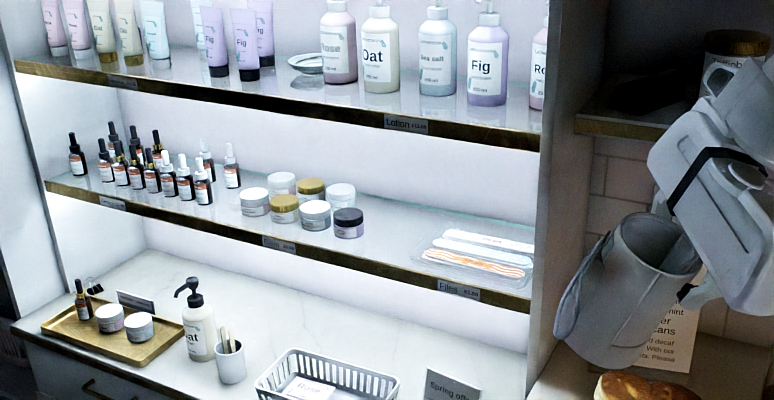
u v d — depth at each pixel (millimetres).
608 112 1006
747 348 1238
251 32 1275
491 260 1234
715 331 1269
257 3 1368
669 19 1121
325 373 1396
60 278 1737
